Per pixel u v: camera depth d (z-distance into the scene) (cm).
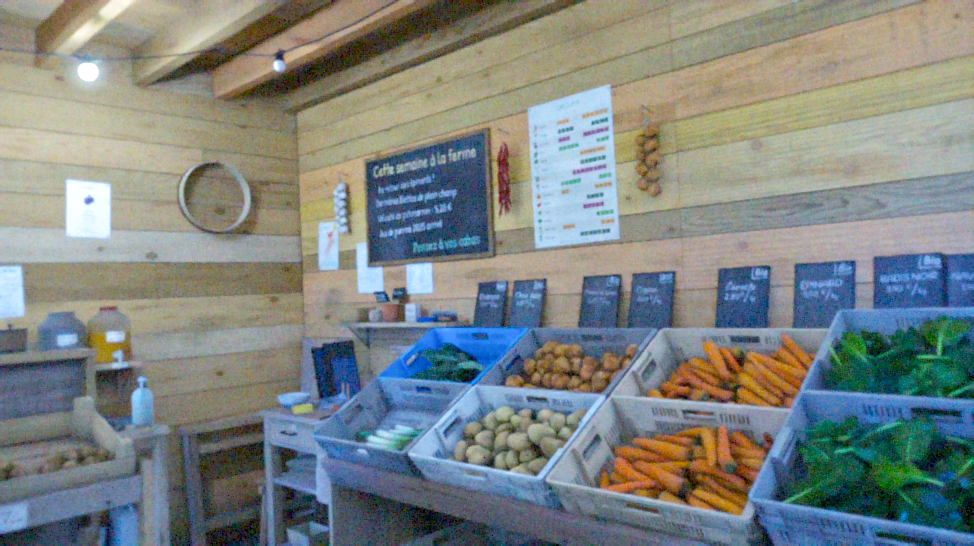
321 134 451.0
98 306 377.2
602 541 196.0
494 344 312.1
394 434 277.8
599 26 303.8
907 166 223.7
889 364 180.2
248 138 445.3
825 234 240.9
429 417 292.6
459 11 349.4
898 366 184.2
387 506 312.8
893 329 199.5
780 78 250.9
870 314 201.7
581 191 310.9
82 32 318.6
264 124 454.0
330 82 426.9
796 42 247.0
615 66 298.6
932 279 216.9
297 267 465.8
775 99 252.1
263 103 454.6
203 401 415.3
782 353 217.9
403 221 393.7
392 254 400.7
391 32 386.3
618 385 229.9
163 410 398.5
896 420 164.3
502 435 241.0
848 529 144.4
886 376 175.7
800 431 174.3
